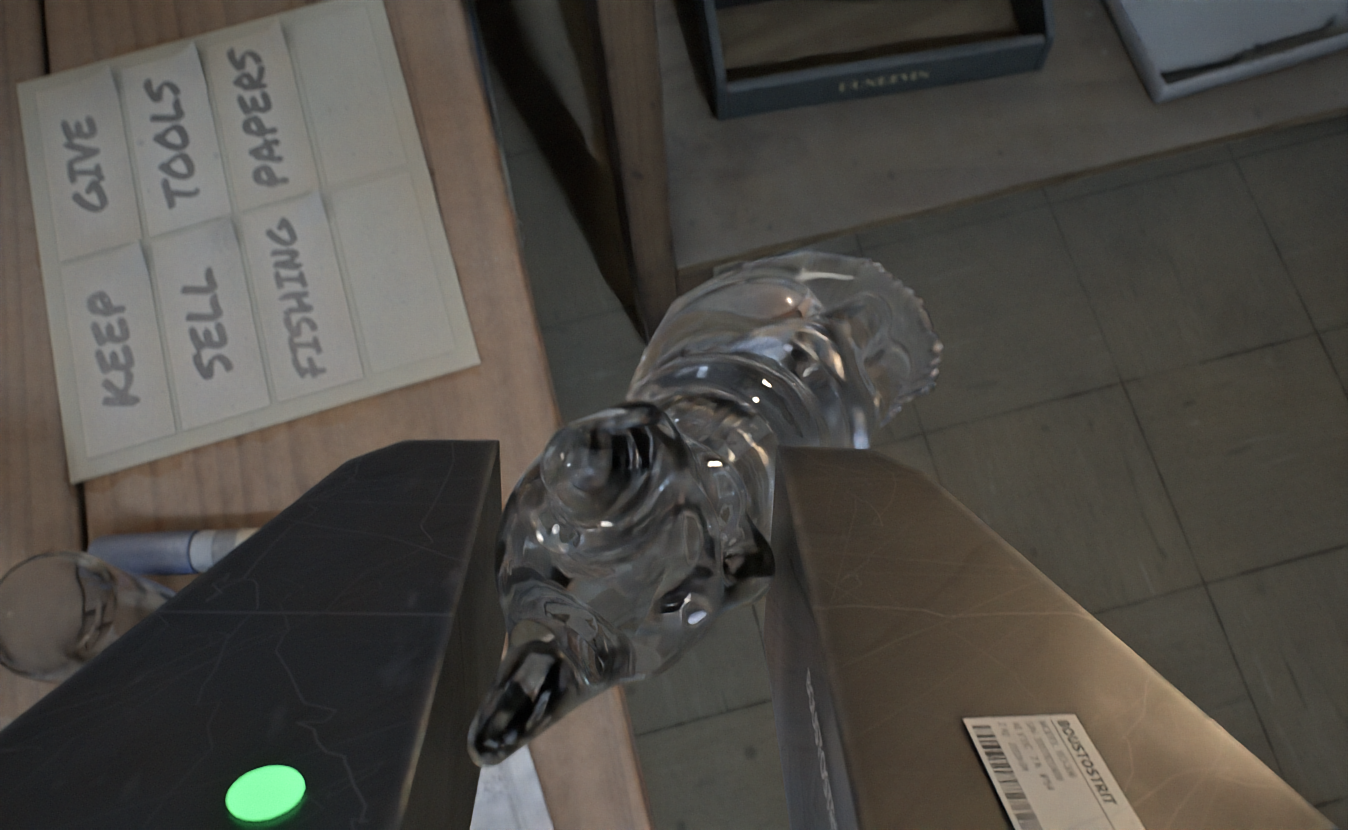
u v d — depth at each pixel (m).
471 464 0.119
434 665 0.090
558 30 1.447
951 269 1.323
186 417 0.472
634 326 1.310
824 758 0.089
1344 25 1.181
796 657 0.107
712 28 1.096
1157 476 1.235
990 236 1.336
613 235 1.349
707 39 1.123
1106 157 1.139
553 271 1.336
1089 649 0.095
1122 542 1.213
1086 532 1.217
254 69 0.528
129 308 0.489
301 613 0.095
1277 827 0.078
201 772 0.079
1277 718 1.150
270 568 0.101
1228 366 1.275
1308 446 1.242
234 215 0.503
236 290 0.491
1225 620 1.183
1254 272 1.312
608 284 1.328
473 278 0.491
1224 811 0.079
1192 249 1.323
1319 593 1.189
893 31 1.195
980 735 0.084
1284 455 1.239
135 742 0.081
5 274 0.498
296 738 0.082
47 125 0.521
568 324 1.313
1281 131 1.372
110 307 0.490
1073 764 0.082
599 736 0.427
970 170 1.138
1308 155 1.360
